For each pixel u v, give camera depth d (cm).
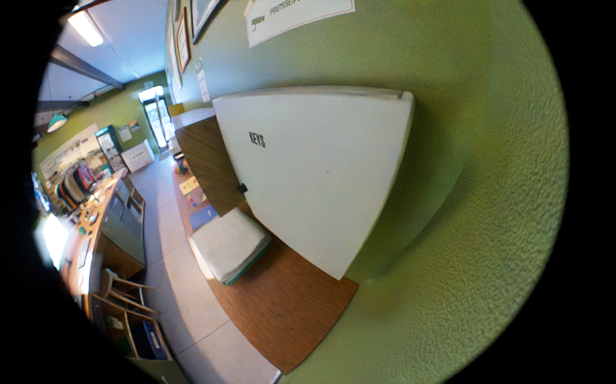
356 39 13.4
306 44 17.8
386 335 6.6
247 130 22.1
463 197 9.1
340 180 13.6
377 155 9.9
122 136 274.4
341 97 9.9
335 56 16.2
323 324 29.3
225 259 47.1
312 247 27.0
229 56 31.7
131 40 92.9
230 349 41.9
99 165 199.3
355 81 16.3
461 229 7.4
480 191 6.4
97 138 173.1
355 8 11.2
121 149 271.8
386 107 8.0
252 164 26.8
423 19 7.5
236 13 22.6
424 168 14.6
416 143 14.3
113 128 239.1
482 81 6.2
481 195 6.1
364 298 24.8
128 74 196.5
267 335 25.6
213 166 40.3
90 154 168.3
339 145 11.9
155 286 71.9
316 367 9.4
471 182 8.3
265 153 21.2
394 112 7.8
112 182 107.3
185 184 107.3
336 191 14.6
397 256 22.7
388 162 9.5
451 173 12.0
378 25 10.9
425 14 7.0
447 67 8.4
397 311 8.9
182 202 87.3
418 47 9.5
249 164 28.0
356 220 14.5
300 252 34.9
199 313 65.2
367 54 13.6
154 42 144.4
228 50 30.9
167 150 443.1
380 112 8.5
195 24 37.2
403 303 9.2
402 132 8.0
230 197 48.0
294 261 54.2
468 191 8.4
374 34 11.8
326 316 32.0
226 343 46.2
